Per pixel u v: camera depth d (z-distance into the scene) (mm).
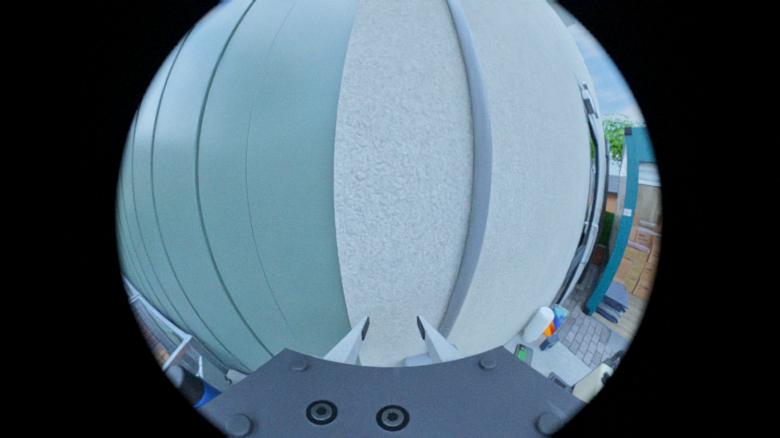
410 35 75
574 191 202
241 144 84
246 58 52
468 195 125
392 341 159
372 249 120
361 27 65
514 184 136
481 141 101
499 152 122
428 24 71
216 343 116
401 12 62
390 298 136
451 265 141
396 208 115
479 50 87
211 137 69
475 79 85
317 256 119
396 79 89
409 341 166
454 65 91
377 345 157
